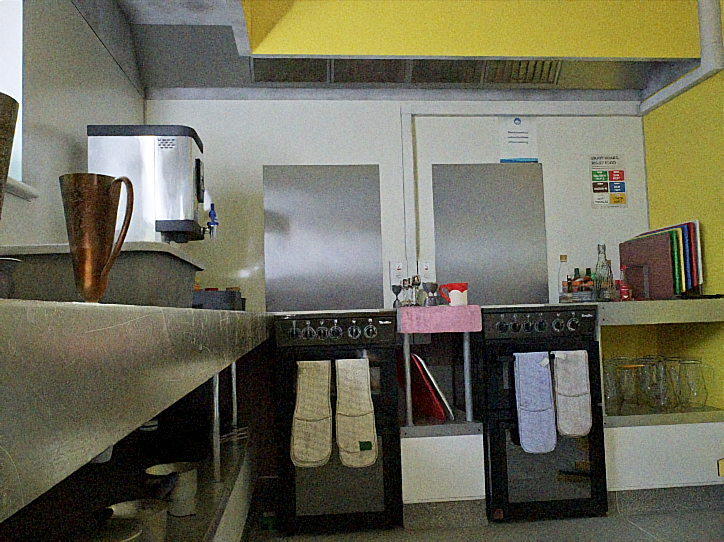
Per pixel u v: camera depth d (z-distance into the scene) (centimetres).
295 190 320.4
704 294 293.7
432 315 260.7
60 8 207.0
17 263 70.5
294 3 268.2
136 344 50.6
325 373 249.7
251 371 313.2
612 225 336.2
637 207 338.3
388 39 271.1
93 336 40.3
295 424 245.9
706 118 289.1
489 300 326.2
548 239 332.2
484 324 264.5
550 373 257.1
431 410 286.4
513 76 327.1
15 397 29.2
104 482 187.6
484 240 328.2
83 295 71.6
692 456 273.9
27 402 30.5
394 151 327.4
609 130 339.7
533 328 266.2
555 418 258.0
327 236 320.4
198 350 80.4
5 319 28.5
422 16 273.3
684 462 273.4
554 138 336.4
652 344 334.3
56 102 201.6
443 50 273.1
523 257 329.6
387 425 256.3
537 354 259.0
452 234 326.7
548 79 330.0
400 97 329.3
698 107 294.7
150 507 142.7
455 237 326.8
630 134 340.7
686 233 290.2
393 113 328.8
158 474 175.6
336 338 258.1
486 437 264.3
